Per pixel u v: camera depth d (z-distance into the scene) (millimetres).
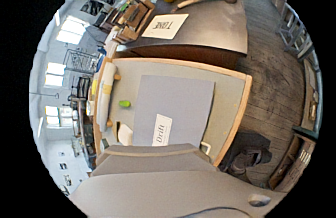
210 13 238
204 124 203
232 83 212
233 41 208
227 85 218
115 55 586
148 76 290
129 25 353
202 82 212
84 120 1730
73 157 1785
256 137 655
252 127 813
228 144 204
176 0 320
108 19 1700
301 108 368
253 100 836
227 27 213
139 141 295
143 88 296
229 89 215
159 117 259
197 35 261
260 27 700
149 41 361
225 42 220
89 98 722
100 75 489
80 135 1696
